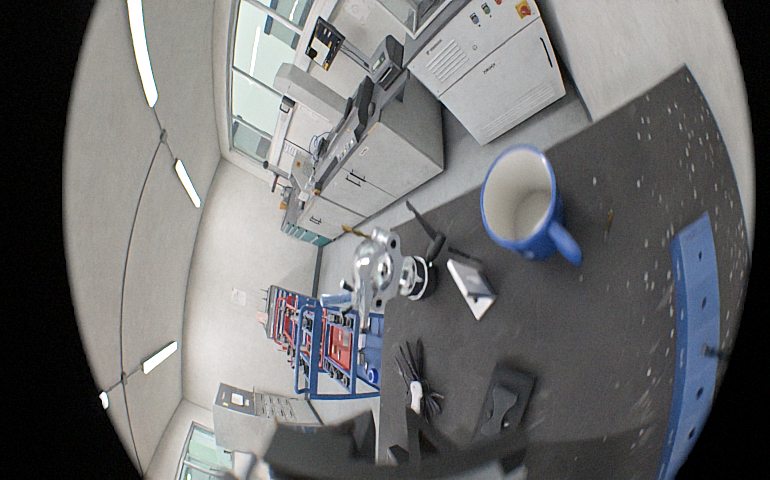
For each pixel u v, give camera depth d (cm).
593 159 18.2
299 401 260.9
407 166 172.2
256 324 269.5
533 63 90.0
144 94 45.1
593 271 15.5
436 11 87.0
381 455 27.8
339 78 188.1
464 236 31.8
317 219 277.9
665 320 6.2
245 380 216.7
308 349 198.9
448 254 33.3
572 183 20.1
